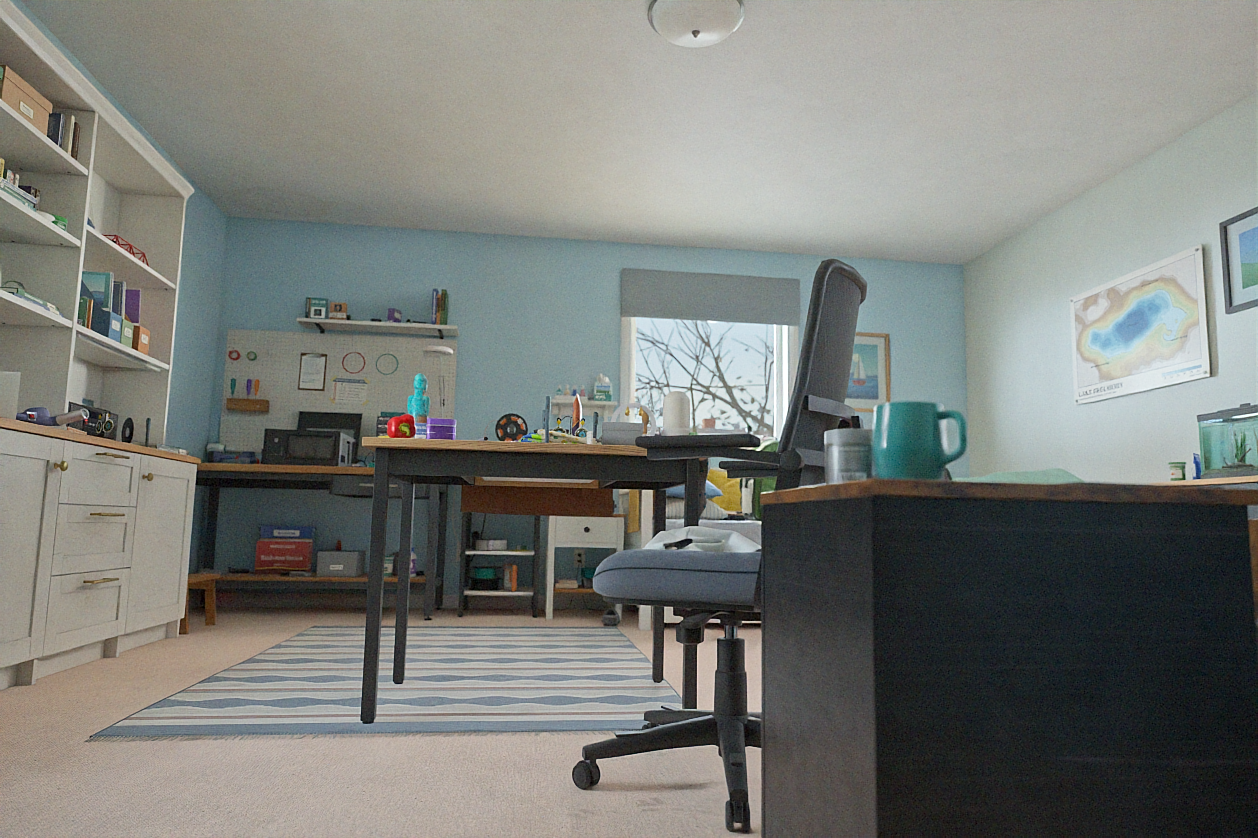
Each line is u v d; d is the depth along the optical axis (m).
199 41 3.242
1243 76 3.346
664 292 5.386
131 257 3.294
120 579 2.995
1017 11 2.958
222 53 3.322
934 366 5.638
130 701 2.306
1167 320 3.866
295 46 3.263
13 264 2.881
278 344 5.035
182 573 3.542
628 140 4.003
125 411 3.626
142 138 3.282
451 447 2.158
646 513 4.184
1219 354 3.597
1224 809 0.866
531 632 3.918
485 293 5.272
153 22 3.123
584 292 5.362
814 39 3.150
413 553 4.630
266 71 3.450
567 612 4.896
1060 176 4.311
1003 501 0.872
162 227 3.739
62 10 3.060
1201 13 2.949
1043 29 3.060
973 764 0.834
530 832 1.382
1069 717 0.854
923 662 0.840
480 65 3.373
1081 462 4.464
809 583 1.028
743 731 1.620
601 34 3.145
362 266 5.185
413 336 5.177
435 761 1.783
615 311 5.375
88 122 2.973
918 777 0.825
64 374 2.862
